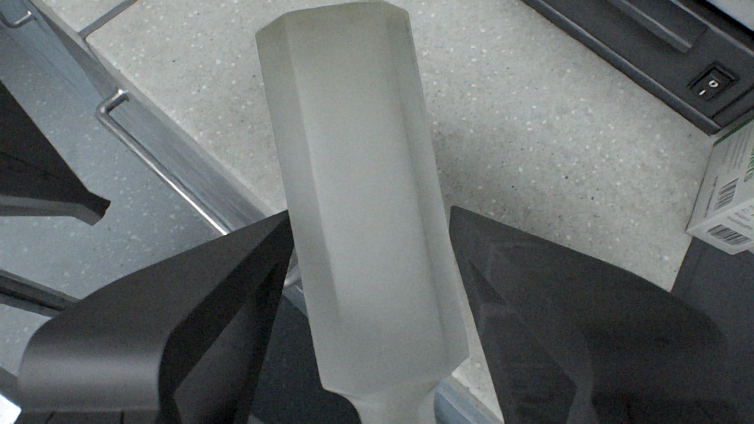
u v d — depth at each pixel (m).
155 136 0.688
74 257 1.220
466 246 0.130
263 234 0.120
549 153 0.380
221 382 0.108
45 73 1.381
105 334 0.073
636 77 0.397
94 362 0.071
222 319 0.093
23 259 1.210
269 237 0.121
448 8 0.420
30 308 0.848
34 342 0.072
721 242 0.353
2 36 1.410
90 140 1.324
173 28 0.394
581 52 0.414
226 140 0.365
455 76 0.397
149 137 0.746
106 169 1.301
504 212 0.361
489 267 0.112
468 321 0.333
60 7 0.393
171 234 1.256
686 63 0.361
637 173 0.380
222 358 0.112
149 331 0.074
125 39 0.387
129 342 0.072
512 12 0.423
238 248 0.109
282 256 0.134
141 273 0.094
